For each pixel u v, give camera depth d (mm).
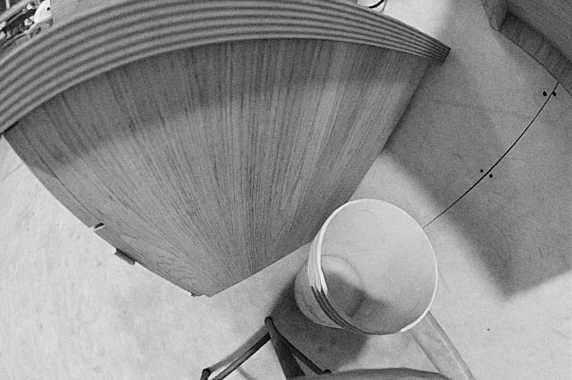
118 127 105
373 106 271
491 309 296
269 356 507
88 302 473
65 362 296
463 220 349
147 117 114
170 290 583
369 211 487
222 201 240
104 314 470
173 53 94
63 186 100
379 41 156
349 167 401
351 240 612
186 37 83
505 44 147
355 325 288
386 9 298
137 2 54
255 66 133
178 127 135
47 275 461
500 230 268
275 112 181
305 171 304
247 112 163
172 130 134
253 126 179
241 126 171
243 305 597
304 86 174
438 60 246
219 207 246
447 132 325
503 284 267
